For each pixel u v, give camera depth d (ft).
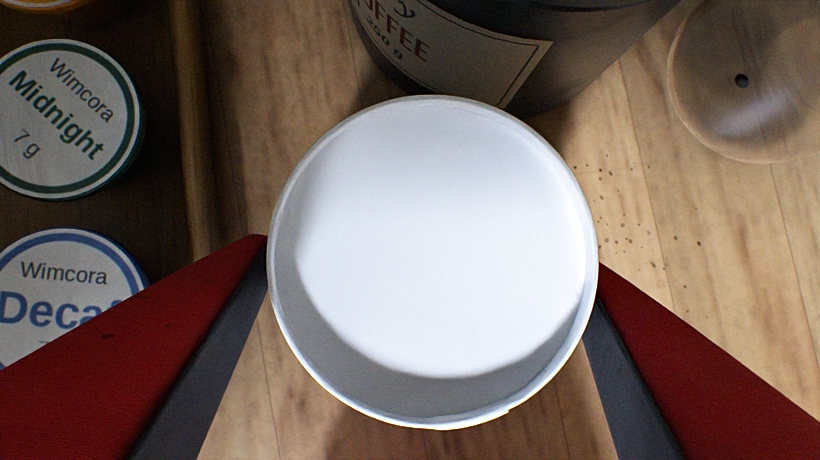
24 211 0.527
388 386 0.320
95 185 0.450
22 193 0.446
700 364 0.269
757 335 0.583
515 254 0.332
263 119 0.567
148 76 0.547
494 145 0.337
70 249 0.444
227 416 0.539
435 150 0.334
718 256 0.588
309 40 0.578
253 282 0.326
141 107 0.459
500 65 0.423
